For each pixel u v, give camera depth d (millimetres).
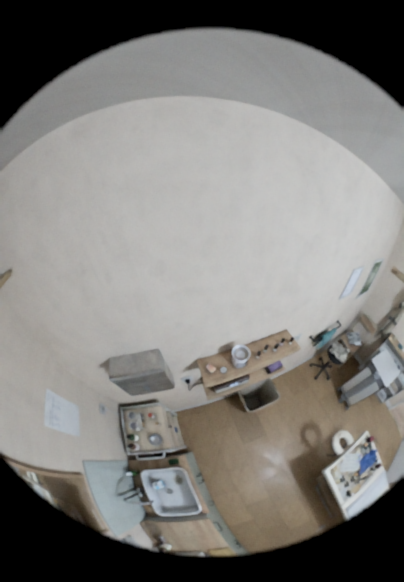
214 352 970
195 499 465
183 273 559
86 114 144
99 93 85
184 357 903
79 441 445
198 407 1785
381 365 1099
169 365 915
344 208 587
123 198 349
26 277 329
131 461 733
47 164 183
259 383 1700
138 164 306
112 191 325
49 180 217
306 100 147
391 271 1301
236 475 1044
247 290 715
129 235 418
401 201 694
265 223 533
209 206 442
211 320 764
